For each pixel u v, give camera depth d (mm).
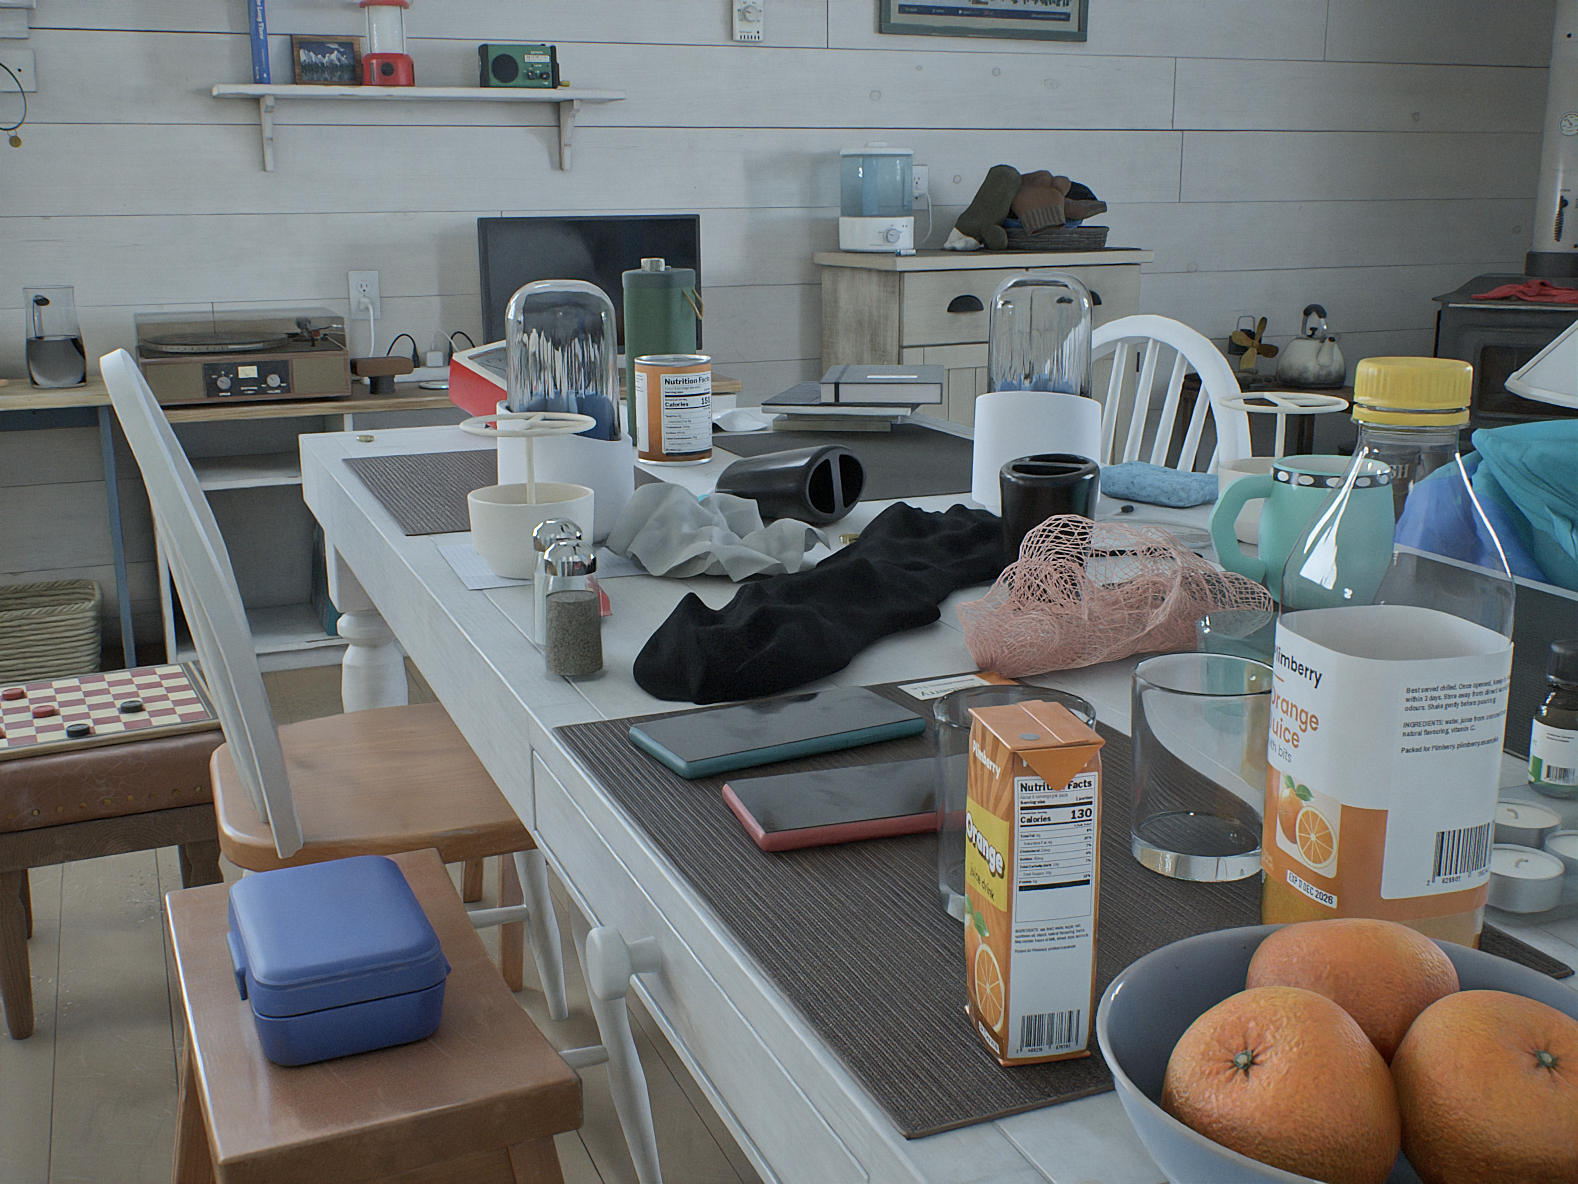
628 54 4050
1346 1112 424
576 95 3854
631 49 4050
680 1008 750
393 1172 1089
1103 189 4636
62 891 2544
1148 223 4715
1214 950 529
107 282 3719
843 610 1123
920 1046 594
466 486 1702
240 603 1877
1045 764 551
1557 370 572
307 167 3826
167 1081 2001
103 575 3853
